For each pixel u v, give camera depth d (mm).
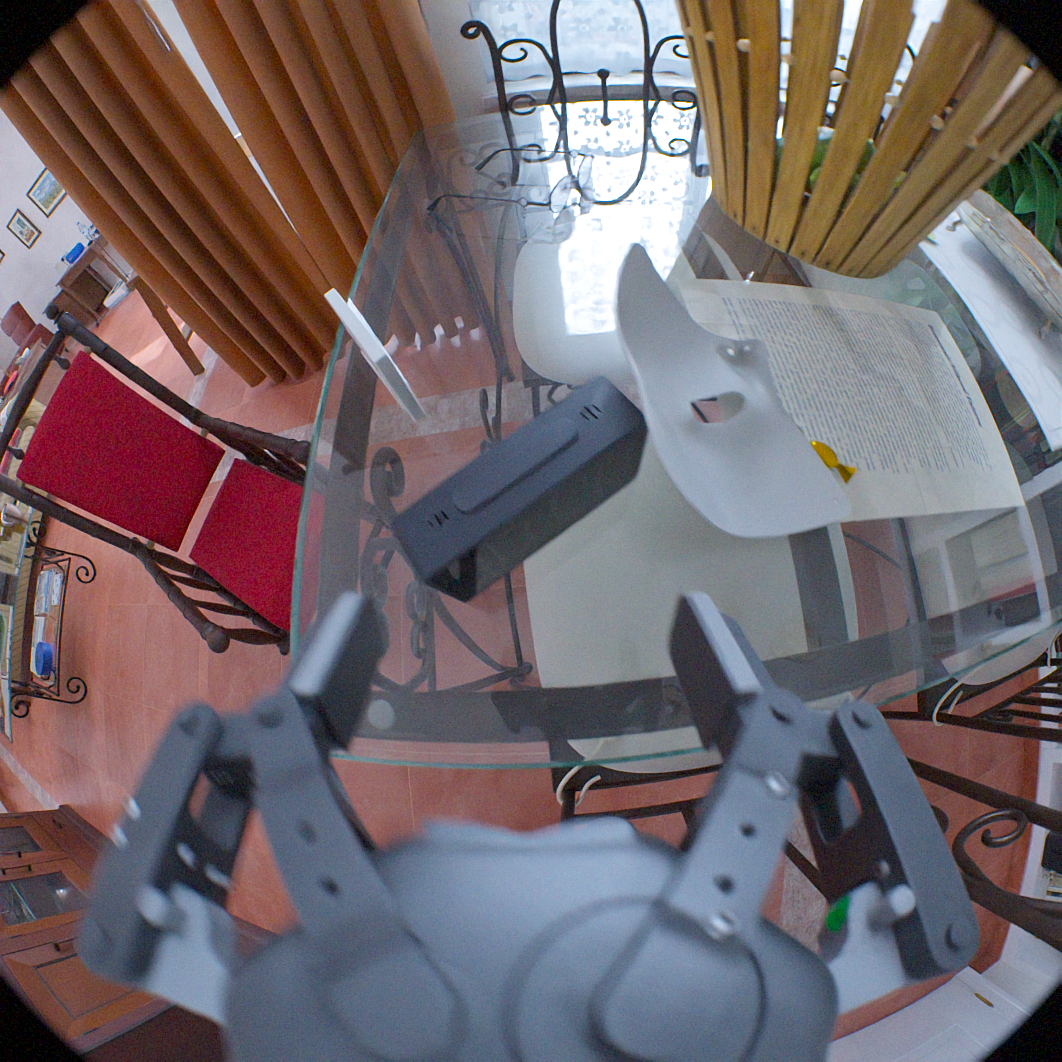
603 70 394
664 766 394
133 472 578
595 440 170
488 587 221
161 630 1095
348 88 437
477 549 170
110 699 1044
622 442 173
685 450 191
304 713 70
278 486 751
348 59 381
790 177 198
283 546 704
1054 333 214
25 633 1277
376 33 370
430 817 836
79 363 405
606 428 171
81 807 898
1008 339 222
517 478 167
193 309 910
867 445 215
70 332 368
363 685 94
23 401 320
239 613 706
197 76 454
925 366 226
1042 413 193
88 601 1213
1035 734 190
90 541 1323
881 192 158
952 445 204
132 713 1013
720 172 258
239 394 1366
